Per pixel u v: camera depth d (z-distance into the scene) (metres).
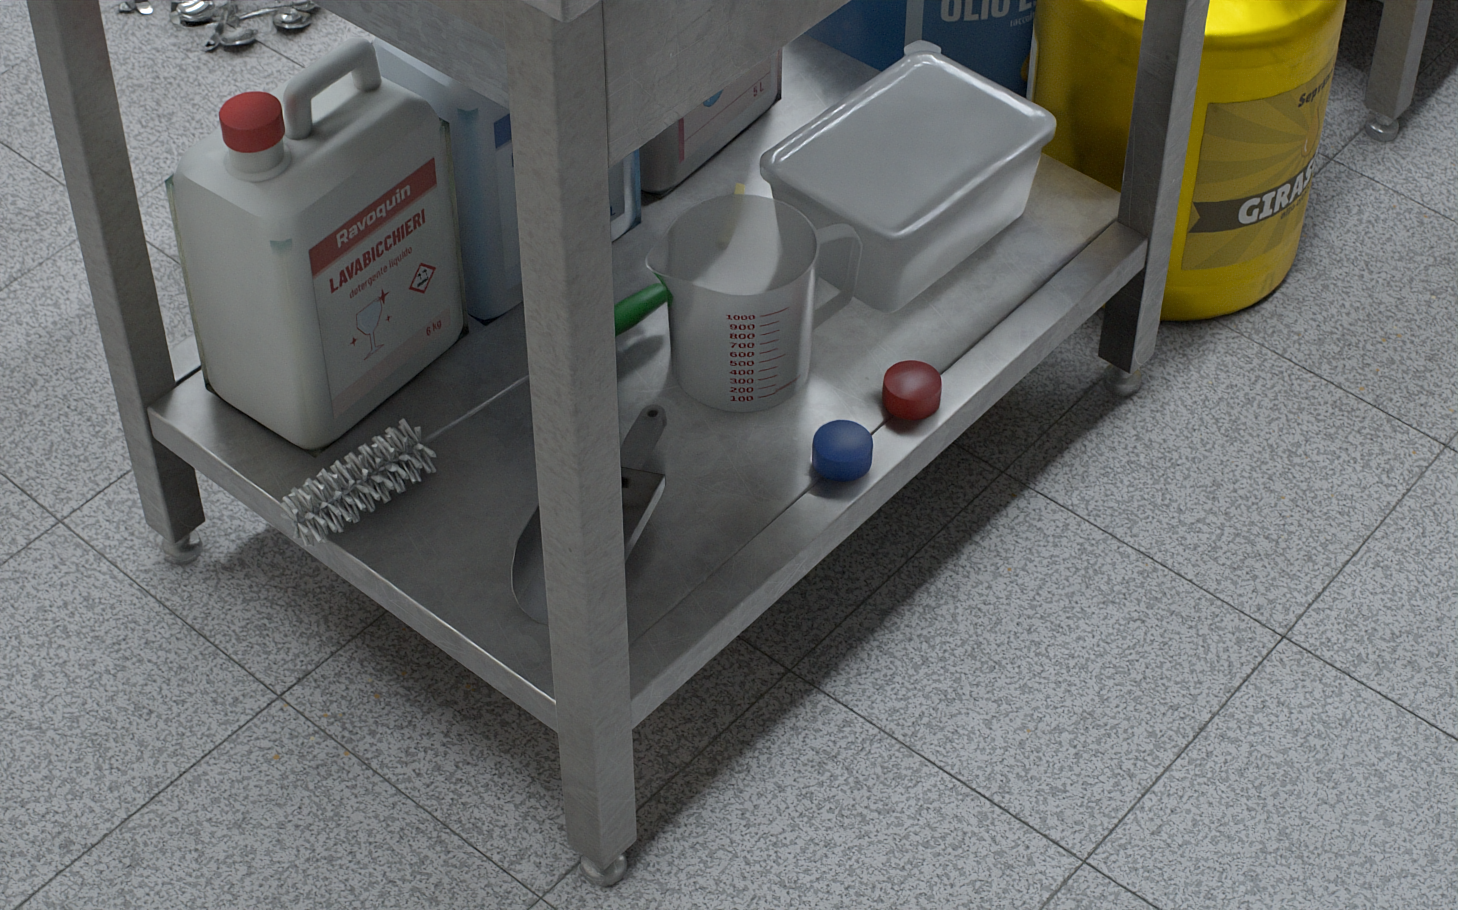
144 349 1.896
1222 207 2.184
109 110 1.739
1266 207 2.206
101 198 1.776
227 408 1.928
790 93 2.220
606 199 1.379
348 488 1.830
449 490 1.863
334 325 1.821
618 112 1.353
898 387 1.910
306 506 1.819
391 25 1.452
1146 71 1.968
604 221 1.388
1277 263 2.284
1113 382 2.216
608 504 1.548
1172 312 2.275
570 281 1.391
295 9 2.661
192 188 1.764
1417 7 2.361
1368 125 2.499
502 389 1.903
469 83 1.429
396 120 1.799
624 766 1.749
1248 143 2.134
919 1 2.265
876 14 2.293
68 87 1.698
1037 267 2.045
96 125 1.735
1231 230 2.207
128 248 1.826
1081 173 2.136
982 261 2.051
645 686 1.725
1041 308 2.009
